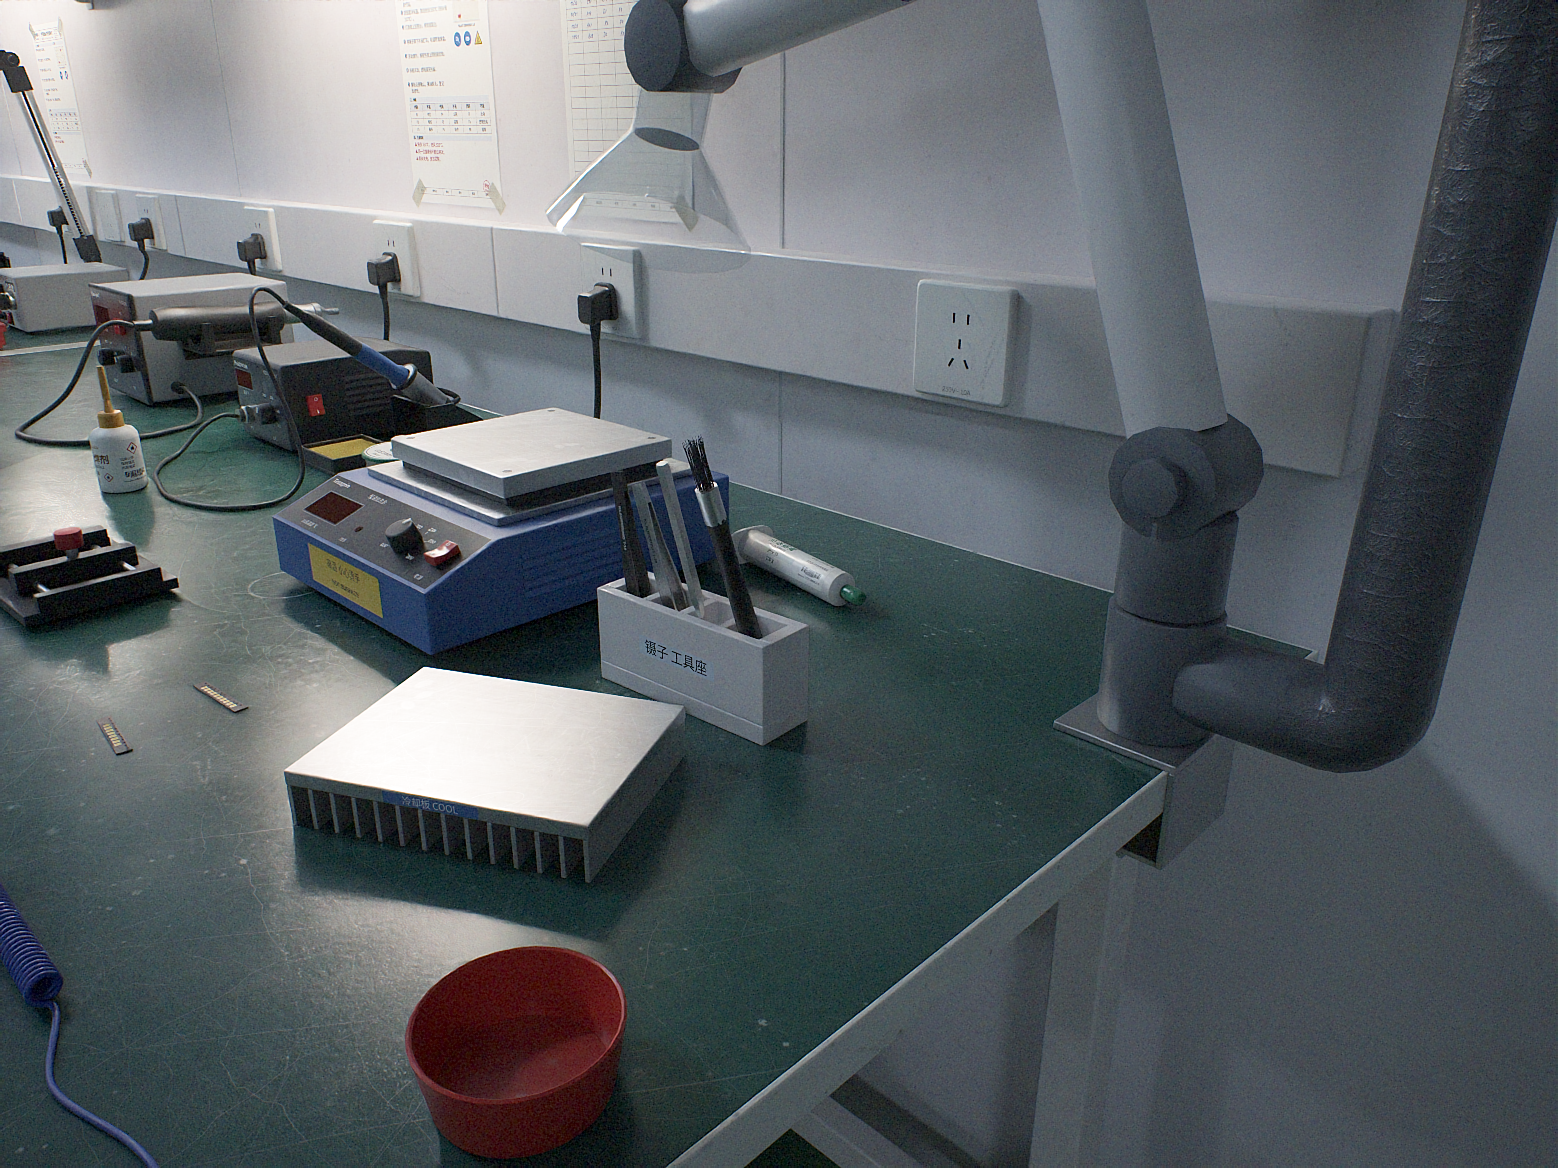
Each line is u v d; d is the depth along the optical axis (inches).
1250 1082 35.30
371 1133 15.20
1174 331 22.28
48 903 19.69
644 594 27.53
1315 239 27.86
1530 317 19.61
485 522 30.08
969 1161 45.36
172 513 39.72
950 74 33.66
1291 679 22.55
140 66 74.97
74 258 94.54
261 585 33.48
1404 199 26.32
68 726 25.53
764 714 24.58
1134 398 22.94
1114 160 22.00
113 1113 15.49
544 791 20.90
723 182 41.14
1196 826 25.54
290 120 62.57
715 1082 16.05
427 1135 15.18
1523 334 19.61
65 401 55.97
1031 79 31.93
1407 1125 32.05
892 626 30.90
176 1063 16.33
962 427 36.58
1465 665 27.95
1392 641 20.91
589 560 31.13
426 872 20.56
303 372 46.10
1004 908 19.80
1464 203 19.21
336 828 21.65
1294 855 32.36
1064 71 22.27
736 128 40.05
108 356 55.98
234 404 55.52
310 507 32.96
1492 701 27.73
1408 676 20.96
